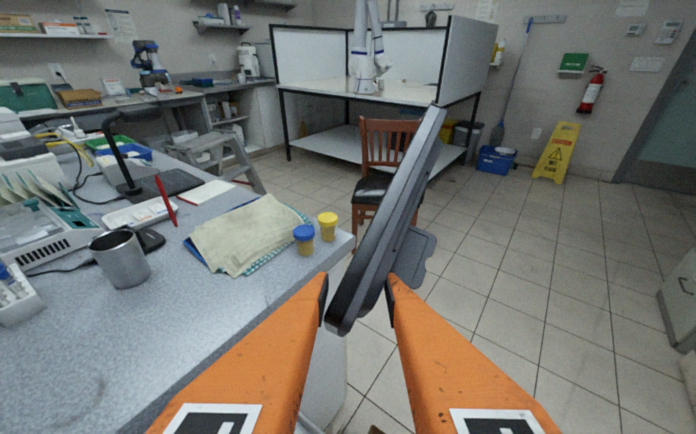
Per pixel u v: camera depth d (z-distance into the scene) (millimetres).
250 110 3492
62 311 477
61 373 388
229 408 58
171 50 2993
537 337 1443
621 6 2514
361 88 2495
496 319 1536
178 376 386
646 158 2914
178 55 3059
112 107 2203
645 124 2739
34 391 368
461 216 2454
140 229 688
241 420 55
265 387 64
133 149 1161
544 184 3029
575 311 1586
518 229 2287
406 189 143
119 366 397
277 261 590
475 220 2403
